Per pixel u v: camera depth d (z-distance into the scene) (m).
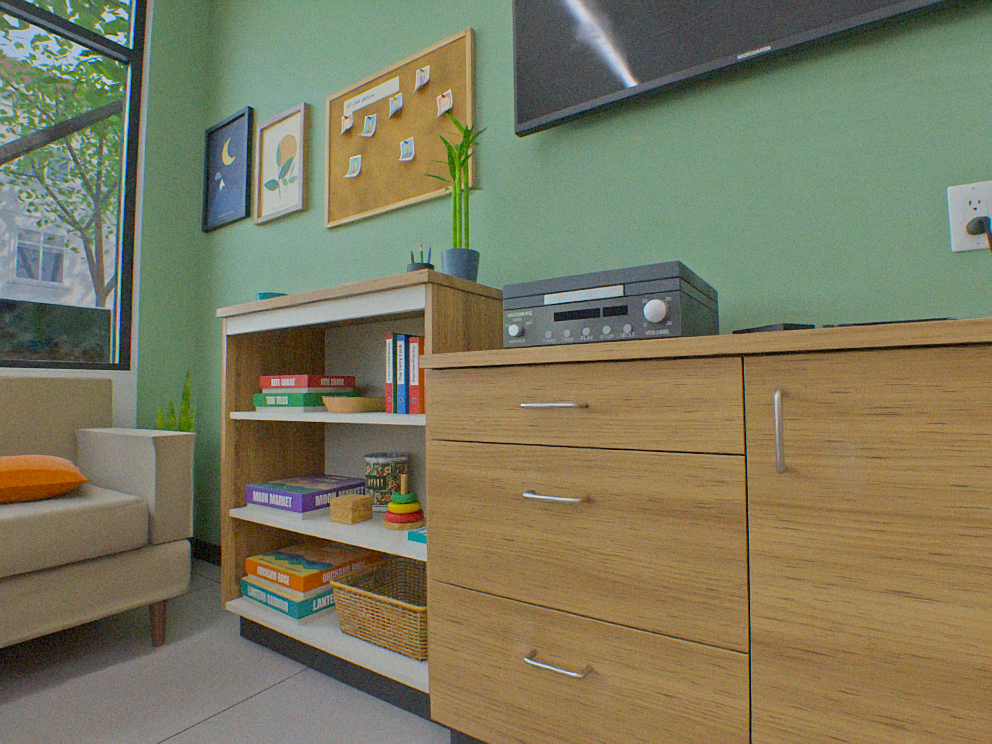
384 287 1.116
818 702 0.618
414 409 1.197
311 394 1.416
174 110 2.225
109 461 1.546
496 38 1.440
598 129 1.261
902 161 0.926
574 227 1.288
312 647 1.316
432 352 1.060
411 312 1.458
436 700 0.943
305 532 1.282
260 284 2.025
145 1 2.186
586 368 0.804
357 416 1.192
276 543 1.596
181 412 1.959
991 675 0.530
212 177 2.242
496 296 1.258
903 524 0.580
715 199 1.106
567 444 0.817
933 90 0.901
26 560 1.139
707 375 0.706
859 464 0.606
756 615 0.661
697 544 0.705
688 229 1.136
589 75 1.196
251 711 1.131
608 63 1.171
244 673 1.291
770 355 0.665
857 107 0.967
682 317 0.782
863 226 0.957
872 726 0.586
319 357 1.760
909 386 0.582
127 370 2.101
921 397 0.576
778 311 1.033
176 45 2.235
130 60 2.148
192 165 2.287
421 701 1.111
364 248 1.703
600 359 0.777
